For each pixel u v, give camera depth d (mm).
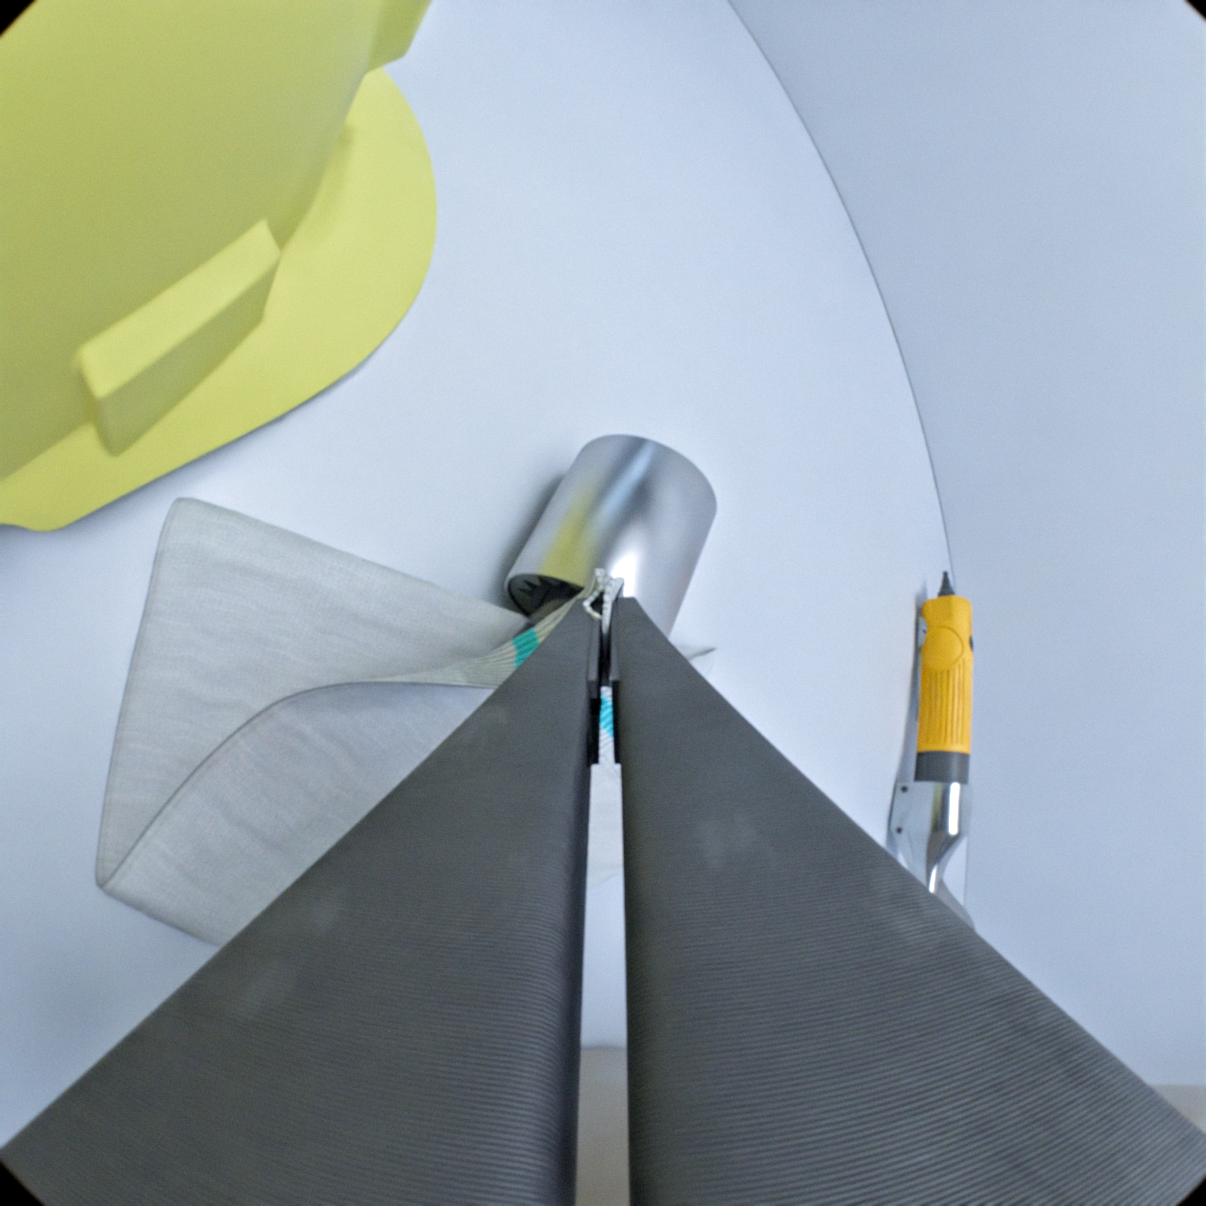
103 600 81
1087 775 368
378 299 118
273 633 101
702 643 198
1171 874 293
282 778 98
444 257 139
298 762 100
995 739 442
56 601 73
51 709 70
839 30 305
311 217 93
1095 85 176
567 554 119
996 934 463
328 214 97
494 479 147
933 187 331
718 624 205
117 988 67
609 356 179
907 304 396
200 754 90
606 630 91
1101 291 262
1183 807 287
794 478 253
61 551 74
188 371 71
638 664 72
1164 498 274
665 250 207
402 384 130
